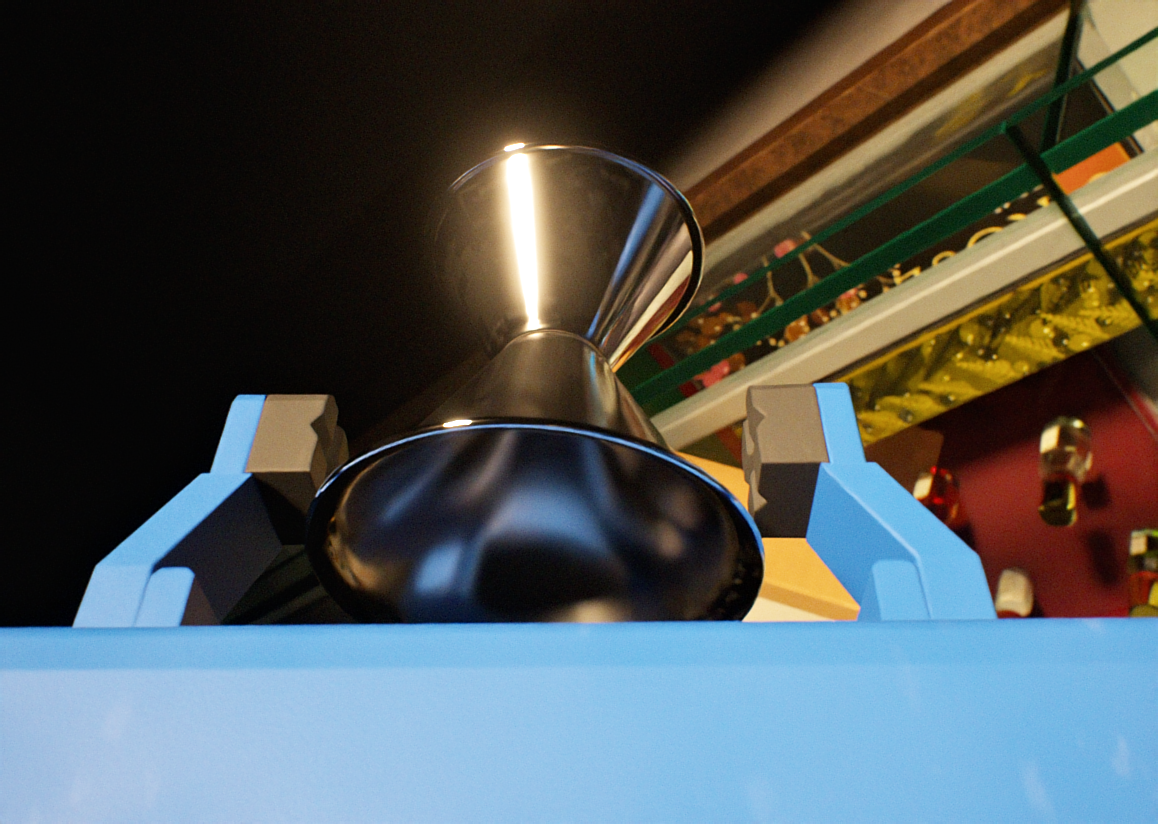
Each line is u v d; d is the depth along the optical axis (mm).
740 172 672
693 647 121
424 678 120
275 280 1846
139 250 1949
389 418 944
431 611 168
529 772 112
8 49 1794
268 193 1736
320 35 1520
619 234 174
